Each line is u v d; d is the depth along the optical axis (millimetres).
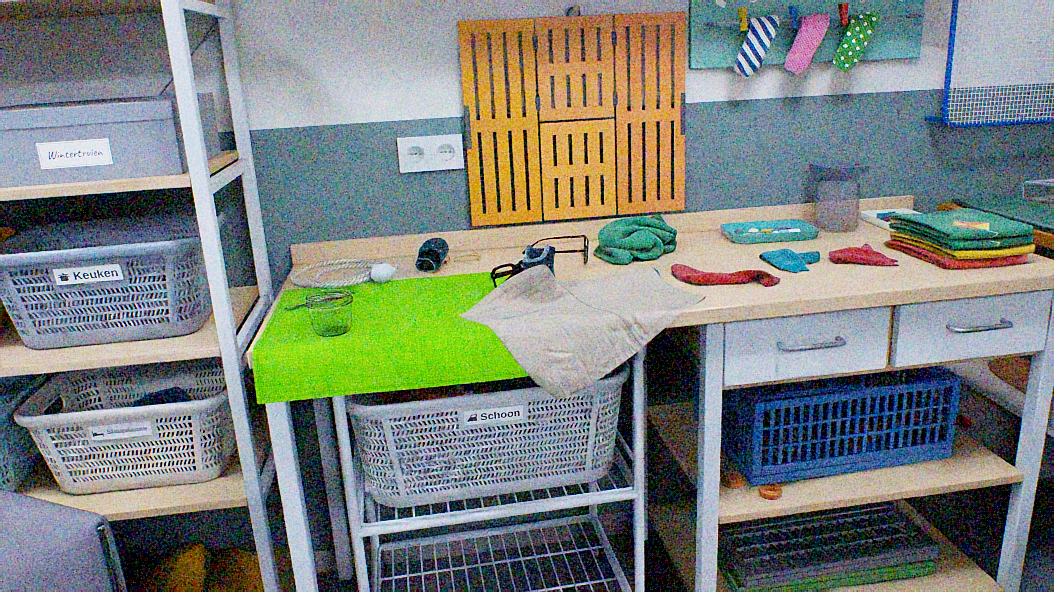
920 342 1552
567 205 1927
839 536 1887
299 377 1326
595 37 1823
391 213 1891
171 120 1382
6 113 1332
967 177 2091
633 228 1769
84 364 1441
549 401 1573
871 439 1820
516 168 1883
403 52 1790
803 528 1927
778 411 2012
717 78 1915
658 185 1970
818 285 1525
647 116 1893
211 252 1416
